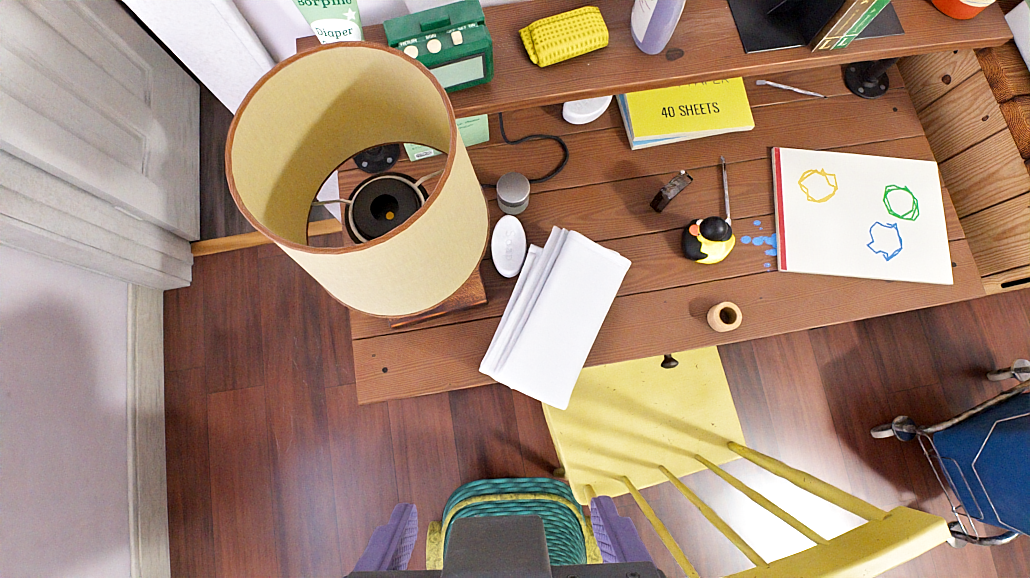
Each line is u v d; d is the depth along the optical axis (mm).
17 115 919
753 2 591
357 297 410
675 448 935
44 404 1035
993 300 1430
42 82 993
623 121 768
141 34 1353
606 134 765
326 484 1356
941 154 828
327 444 1380
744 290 705
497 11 597
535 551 137
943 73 796
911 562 1274
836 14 525
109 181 1156
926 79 830
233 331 1459
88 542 1082
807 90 776
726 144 757
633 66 575
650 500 1329
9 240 983
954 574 1264
